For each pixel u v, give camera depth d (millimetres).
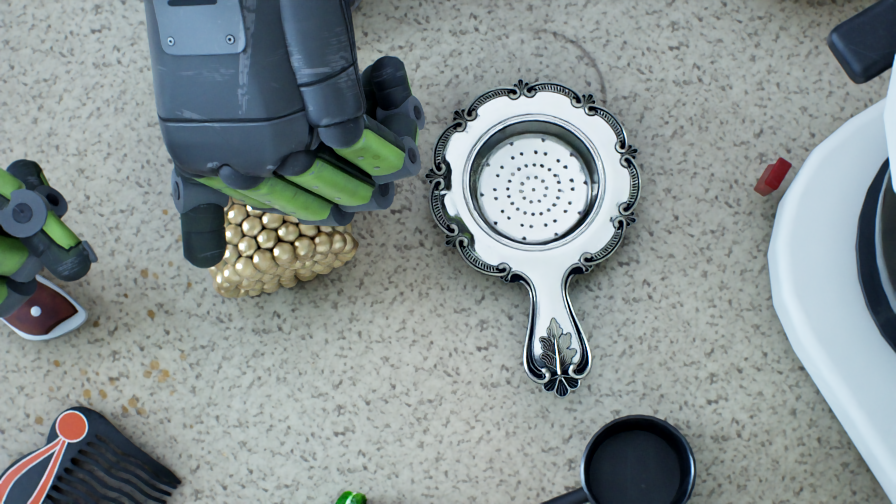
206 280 864
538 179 868
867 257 816
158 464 844
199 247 704
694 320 856
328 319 860
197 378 857
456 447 849
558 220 864
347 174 663
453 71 879
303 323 860
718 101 873
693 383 851
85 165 875
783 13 880
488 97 858
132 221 870
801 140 869
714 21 880
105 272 866
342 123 633
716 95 874
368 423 852
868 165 826
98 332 861
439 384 854
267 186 660
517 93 857
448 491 846
